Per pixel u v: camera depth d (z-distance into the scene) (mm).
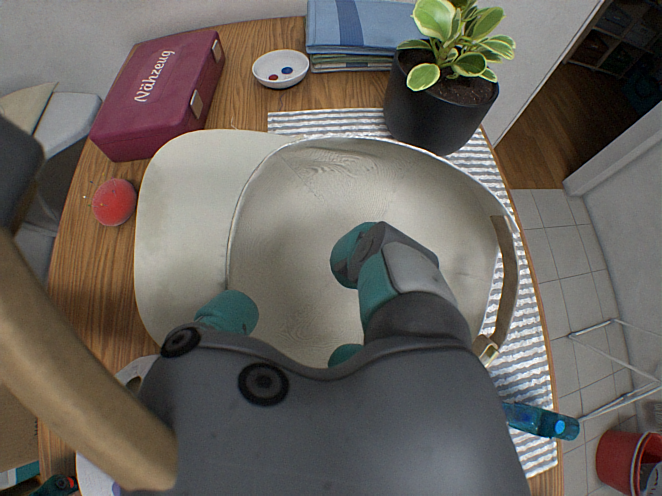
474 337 186
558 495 195
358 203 260
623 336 1089
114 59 469
